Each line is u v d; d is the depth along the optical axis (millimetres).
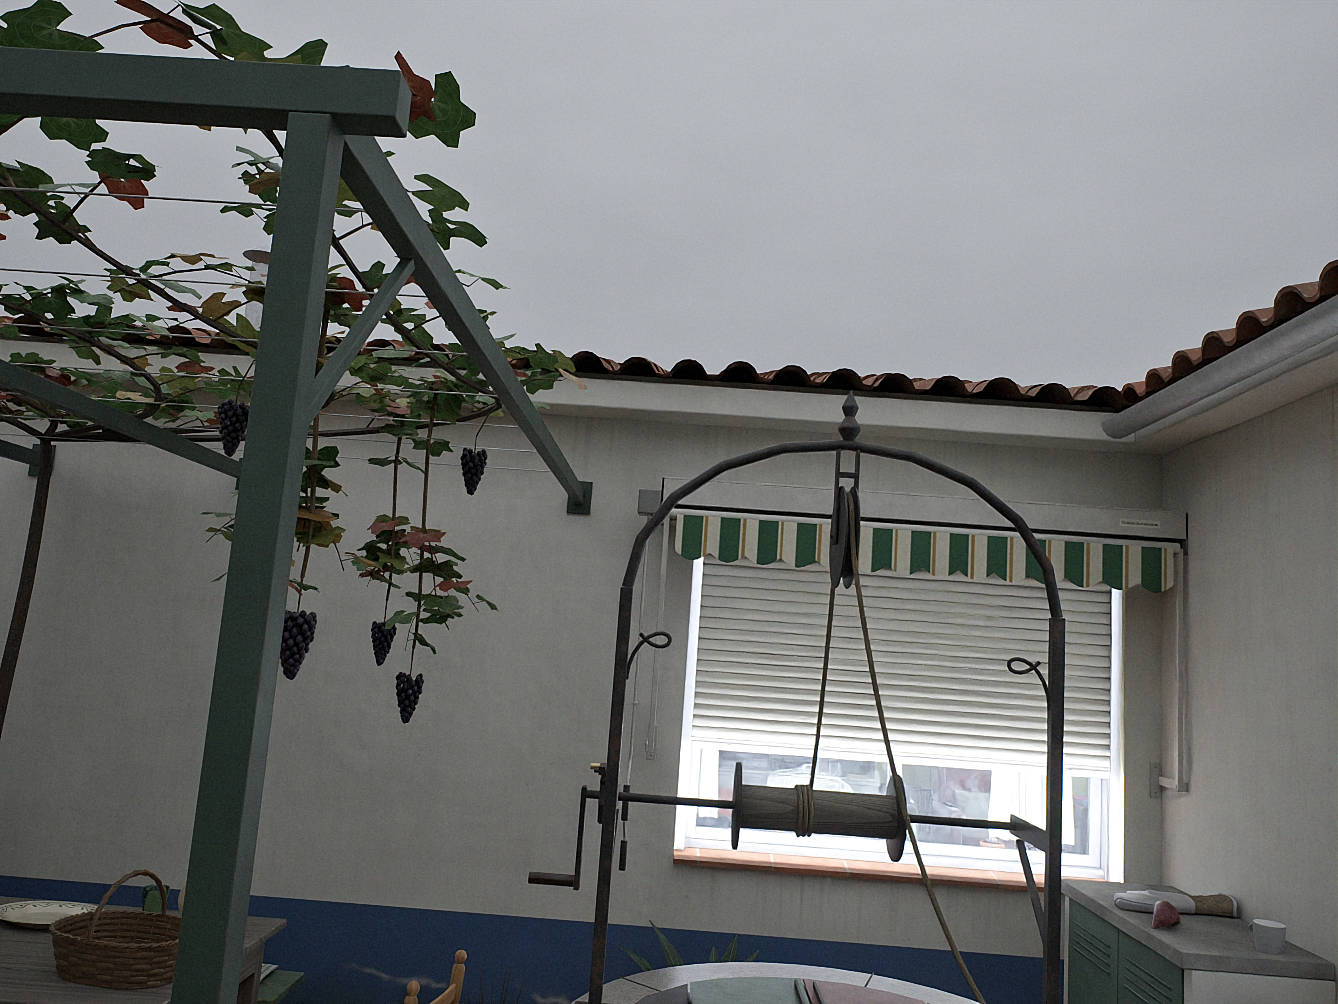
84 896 4014
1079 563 3906
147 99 1151
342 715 4100
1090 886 3746
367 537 4203
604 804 2329
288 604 4168
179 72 1155
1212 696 3680
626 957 3952
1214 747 3642
